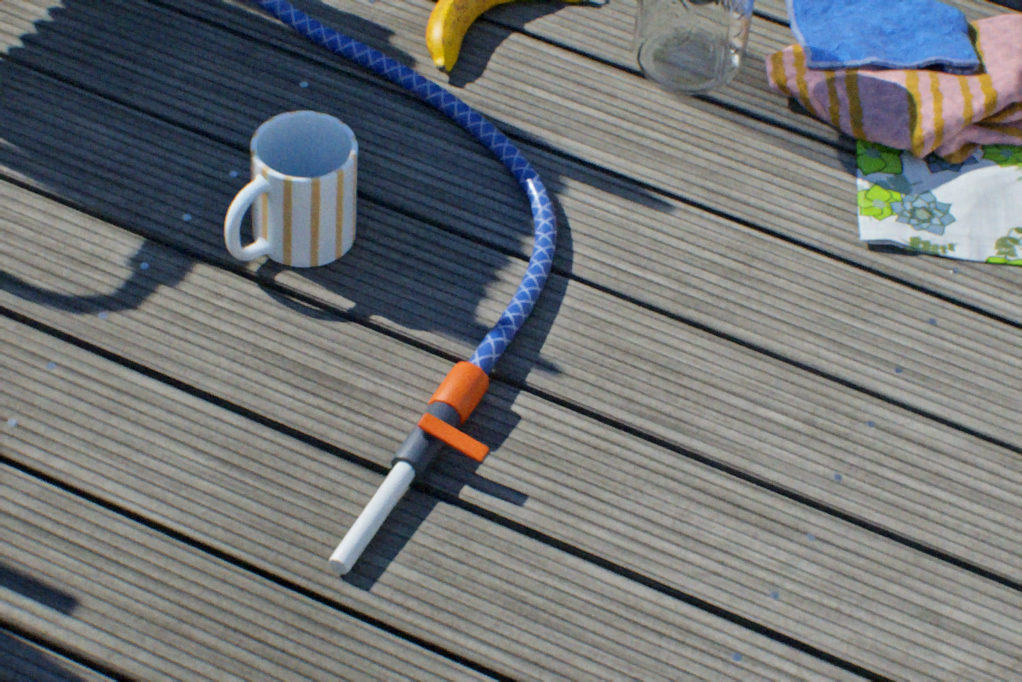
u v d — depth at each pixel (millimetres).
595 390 1981
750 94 2225
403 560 1859
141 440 1923
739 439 1955
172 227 2077
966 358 2026
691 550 1879
